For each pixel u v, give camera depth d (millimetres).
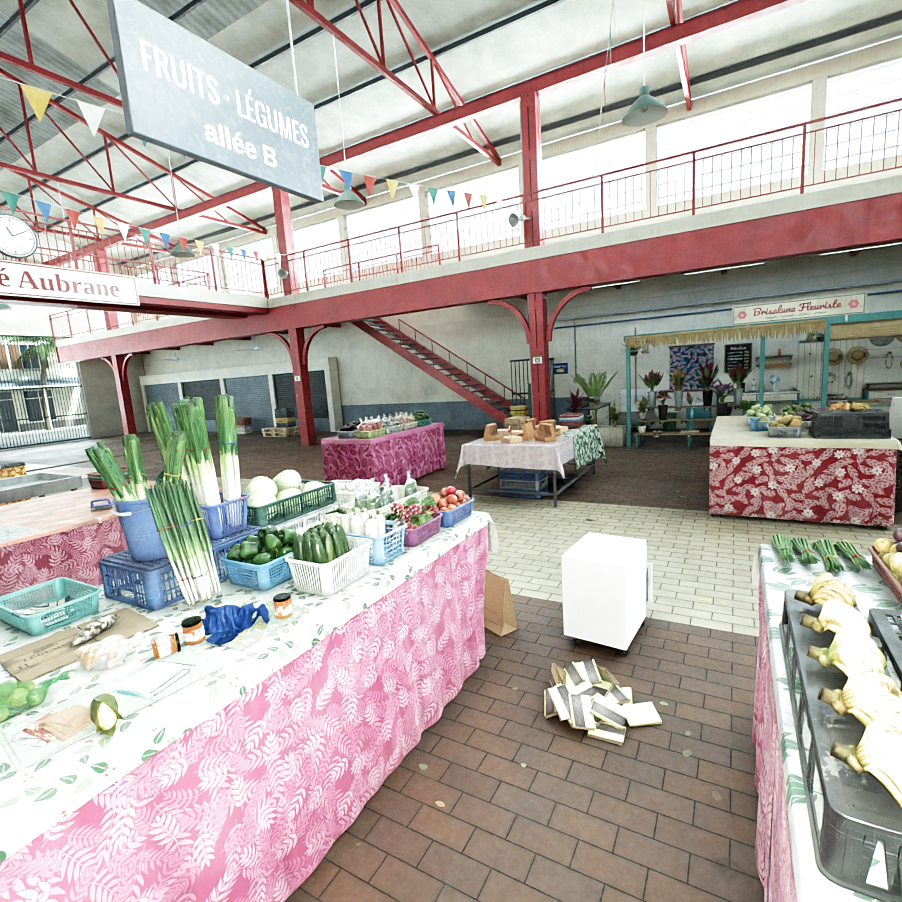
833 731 990
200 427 2235
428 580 2510
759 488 5240
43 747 1262
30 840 1080
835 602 1344
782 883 1085
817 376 10923
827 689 1037
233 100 1364
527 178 9935
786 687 1315
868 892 804
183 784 1390
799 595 1471
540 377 10502
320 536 2159
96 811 1203
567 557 3079
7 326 19164
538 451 6290
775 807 1286
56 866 1129
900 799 803
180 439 2148
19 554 3230
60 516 3776
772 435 5199
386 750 2186
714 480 5437
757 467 5219
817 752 943
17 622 1915
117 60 1127
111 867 1234
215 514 2305
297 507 2819
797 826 931
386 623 2203
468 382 15145
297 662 1755
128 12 1127
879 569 1906
